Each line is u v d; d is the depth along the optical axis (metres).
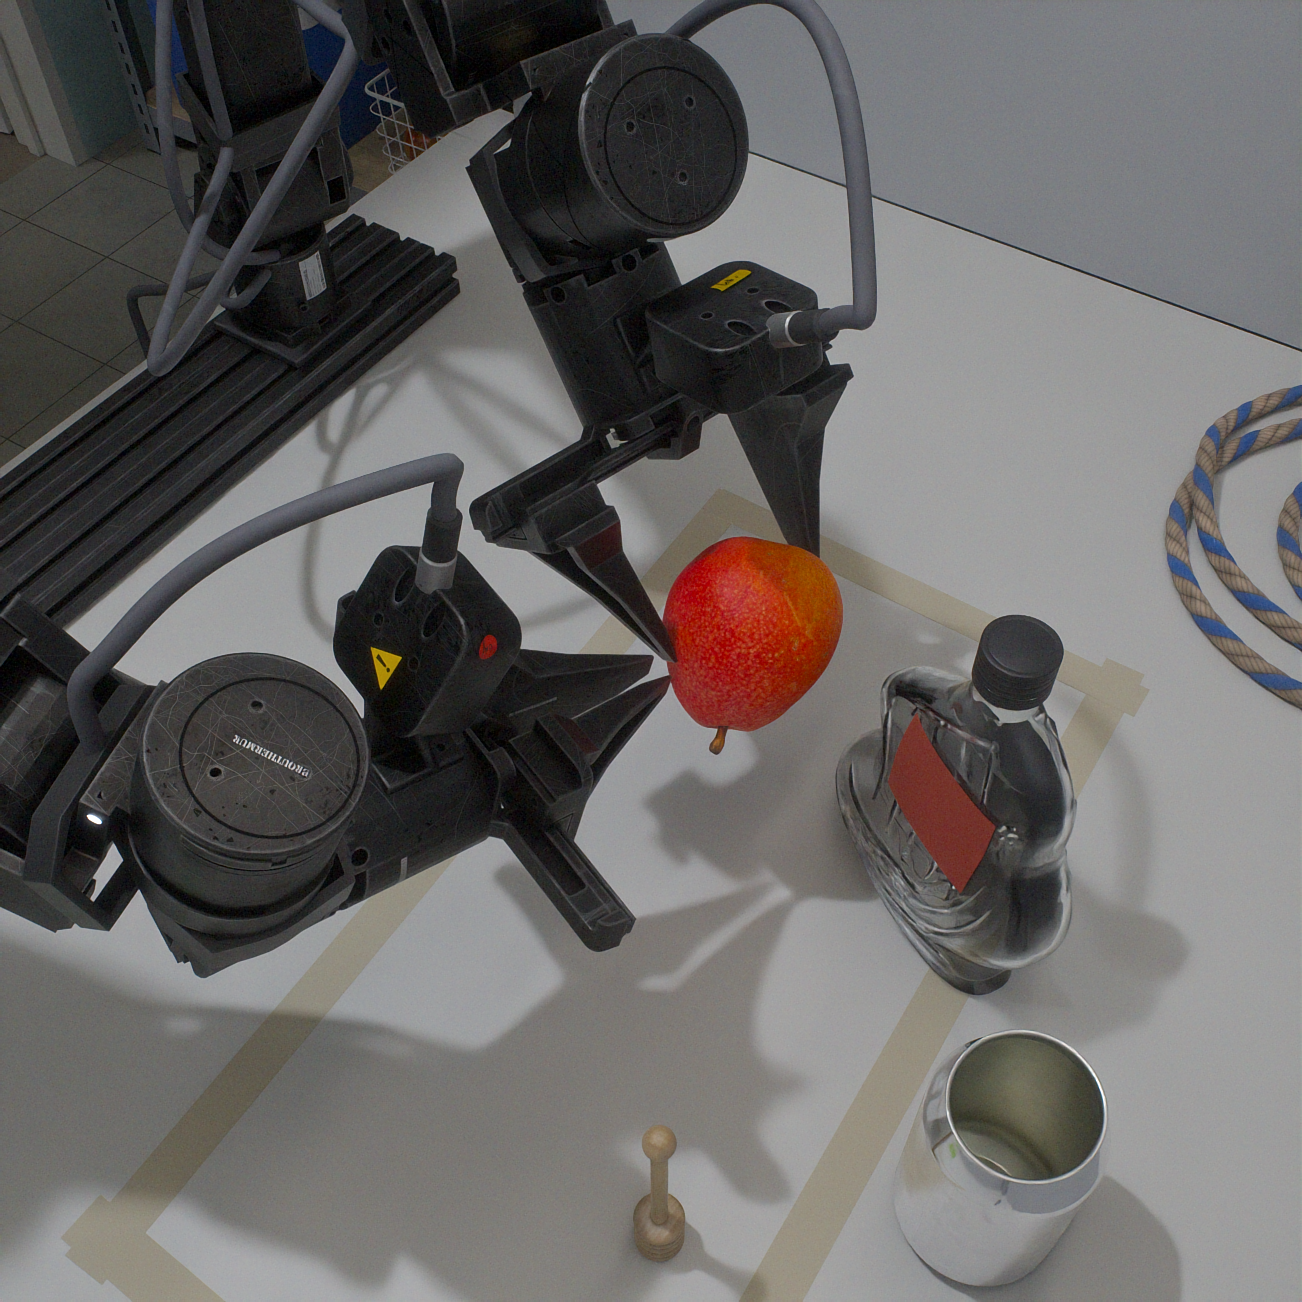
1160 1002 0.641
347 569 0.807
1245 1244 0.576
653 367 0.526
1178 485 0.843
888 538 0.818
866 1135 0.605
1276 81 0.815
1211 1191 0.589
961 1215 0.509
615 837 0.697
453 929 0.666
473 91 0.491
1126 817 0.701
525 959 0.657
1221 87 0.835
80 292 2.354
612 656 0.551
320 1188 0.593
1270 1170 0.594
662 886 0.680
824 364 0.581
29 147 2.597
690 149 0.459
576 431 0.876
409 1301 0.565
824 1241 0.578
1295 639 0.760
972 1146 0.600
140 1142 0.606
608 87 0.443
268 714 0.397
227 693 0.396
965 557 0.809
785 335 0.454
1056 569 0.802
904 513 0.830
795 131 1.026
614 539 0.534
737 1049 0.629
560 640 0.774
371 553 0.814
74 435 0.833
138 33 2.572
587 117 0.441
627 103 0.446
